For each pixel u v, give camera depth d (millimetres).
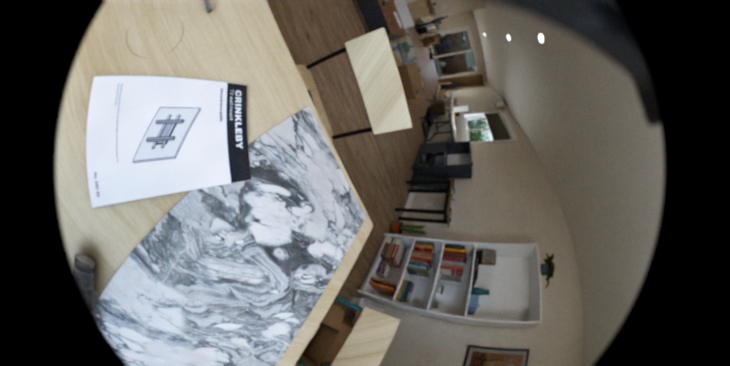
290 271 270
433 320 1349
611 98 494
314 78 1312
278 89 269
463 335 1096
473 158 3128
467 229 2059
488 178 2575
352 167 1701
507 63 3244
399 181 2675
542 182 1958
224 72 190
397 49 3028
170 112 134
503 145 3032
